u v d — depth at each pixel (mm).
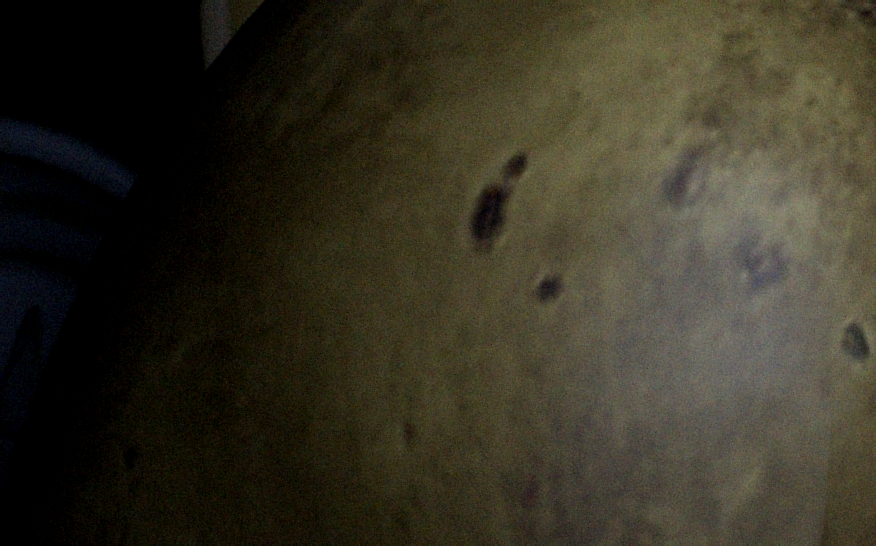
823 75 109
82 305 129
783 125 107
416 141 110
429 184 109
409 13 116
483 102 110
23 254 340
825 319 106
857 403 106
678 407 104
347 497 107
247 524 109
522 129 108
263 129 118
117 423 116
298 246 111
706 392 104
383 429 106
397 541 105
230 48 132
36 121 324
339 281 109
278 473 108
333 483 107
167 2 343
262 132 118
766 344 105
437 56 113
